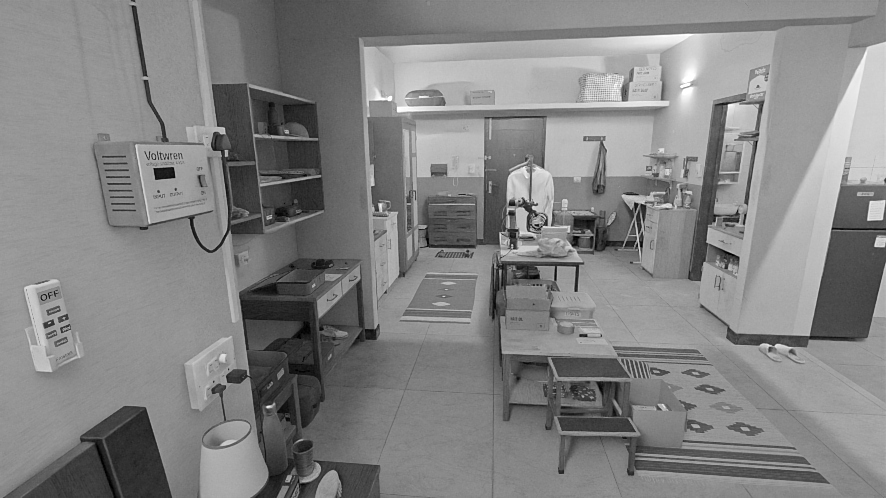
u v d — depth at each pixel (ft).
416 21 9.986
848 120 9.988
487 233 23.768
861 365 10.341
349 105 10.611
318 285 9.119
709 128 15.775
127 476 2.924
